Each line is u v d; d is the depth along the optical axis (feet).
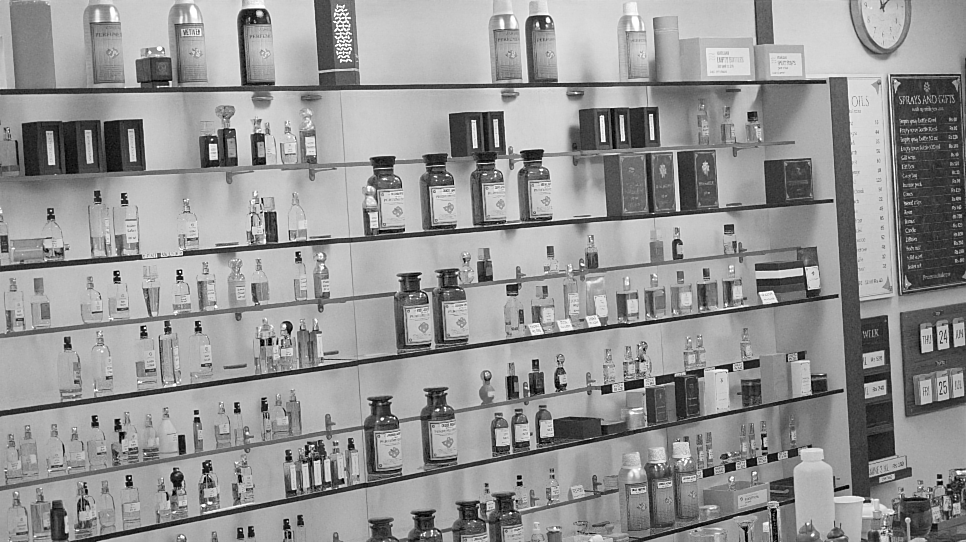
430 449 17.064
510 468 18.611
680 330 20.371
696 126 20.605
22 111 15.017
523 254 18.780
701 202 19.404
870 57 22.848
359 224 17.353
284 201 16.772
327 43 16.276
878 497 22.815
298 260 16.460
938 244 23.655
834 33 22.363
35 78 14.241
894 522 17.064
